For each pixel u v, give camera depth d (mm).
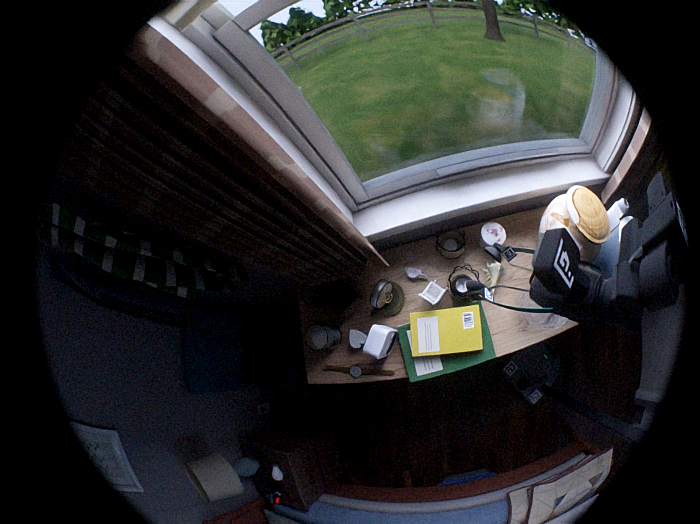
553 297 160
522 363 790
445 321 474
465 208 441
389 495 698
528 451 654
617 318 74
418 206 483
